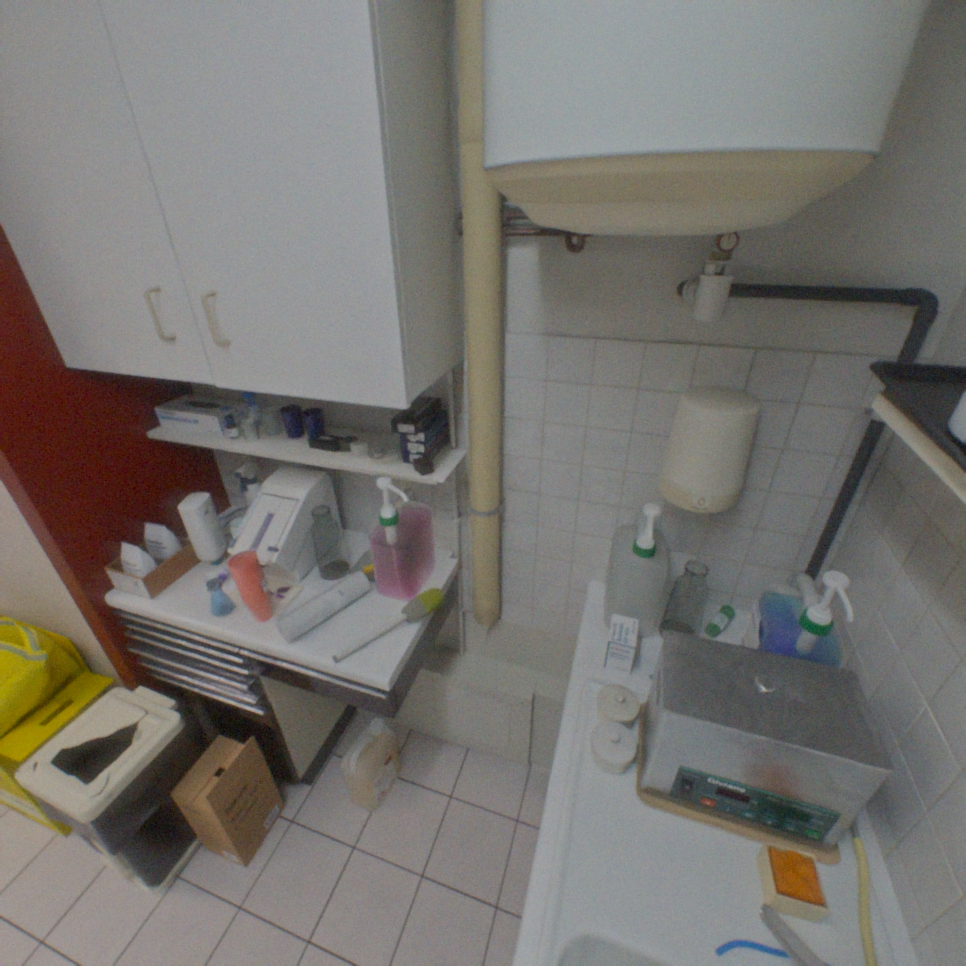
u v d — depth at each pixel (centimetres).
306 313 90.2
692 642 85.9
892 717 83.7
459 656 173.1
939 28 70.8
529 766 179.1
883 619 91.1
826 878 77.1
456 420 129.2
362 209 77.4
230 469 168.6
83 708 159.5
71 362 118.4
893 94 49.1
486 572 141.1
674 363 104.5
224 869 152.5
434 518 149.1
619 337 106.3
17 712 139.5
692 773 80.2
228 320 96.8
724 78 43.2
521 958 70.3
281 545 129.8
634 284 100.2
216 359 102.8
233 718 154.6
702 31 41.9
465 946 135.9
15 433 112.2
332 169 75.9
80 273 103.4
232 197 83.6
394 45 71.1
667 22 42.3
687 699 76.1
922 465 86.4
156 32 74.4
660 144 46.5
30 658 135.8
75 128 86.9
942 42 71.4
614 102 46.4
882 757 68.1
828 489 106.9
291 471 144.8
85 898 146.6
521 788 172.4
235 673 137.3
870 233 84.4
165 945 136.9
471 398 115.1
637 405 111.5
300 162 77.0
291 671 127.7
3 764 139.7
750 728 72.1
